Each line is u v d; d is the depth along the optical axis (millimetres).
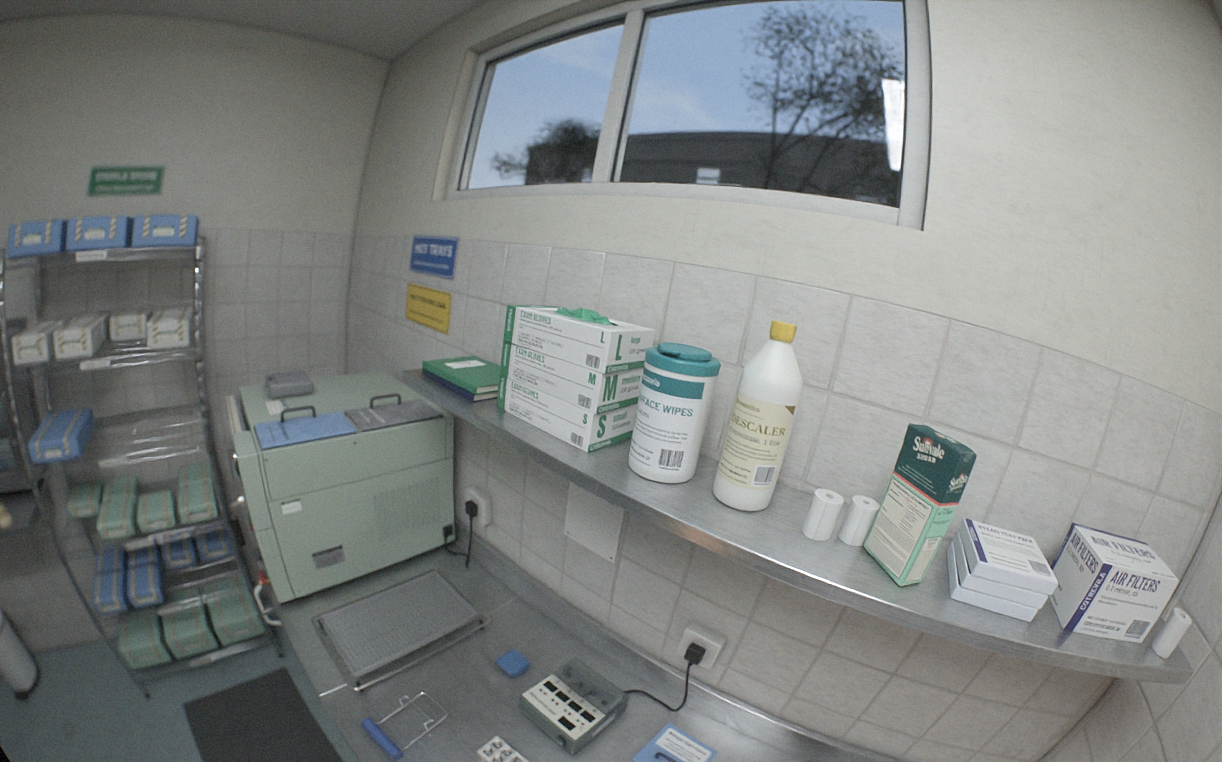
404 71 1307
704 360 571
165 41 500
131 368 802
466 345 1083
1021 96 362
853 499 484
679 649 751
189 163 833
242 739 656
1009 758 363
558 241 867
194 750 457
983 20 359
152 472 906
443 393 778
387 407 1032
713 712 726
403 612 825
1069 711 310
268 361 1363
